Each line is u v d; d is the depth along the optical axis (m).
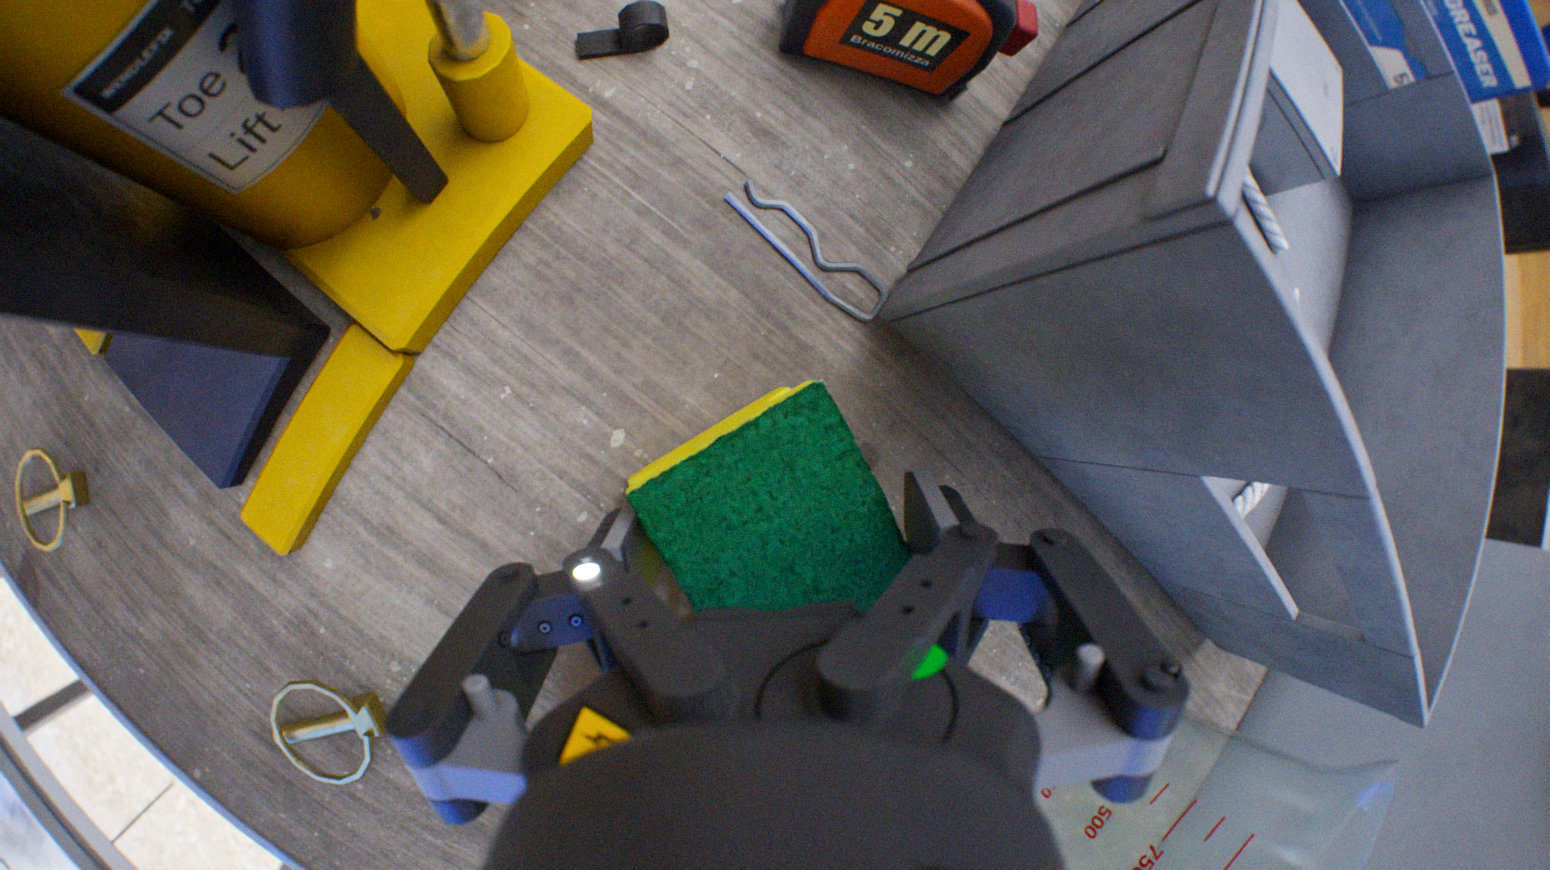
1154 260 0.088
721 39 0.185
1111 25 0.151
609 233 0.183
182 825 0.803
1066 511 0.227
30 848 0.128
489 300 0.177
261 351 0.129
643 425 0.190
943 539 0.128
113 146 0.059
